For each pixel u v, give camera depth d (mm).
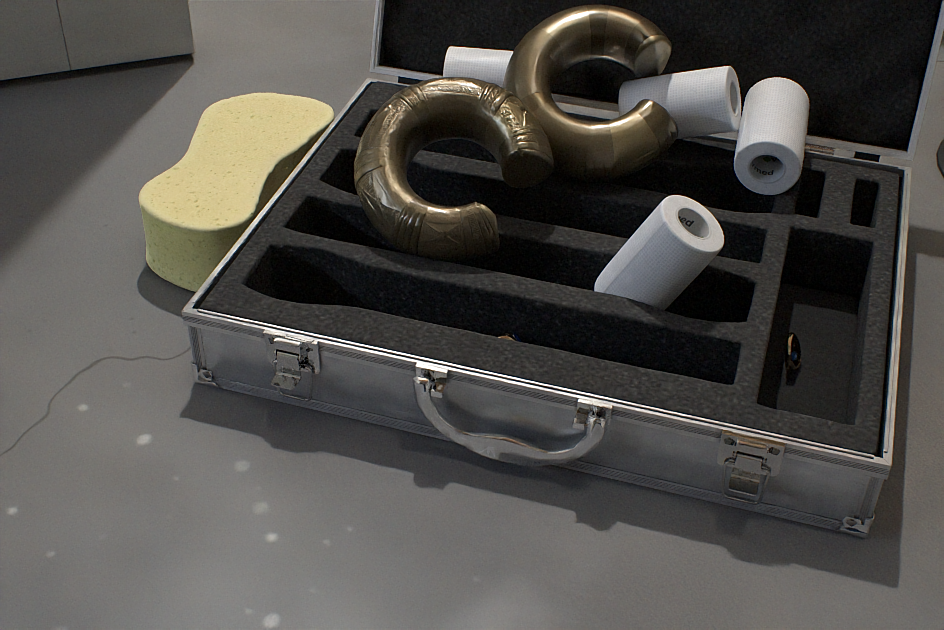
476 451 701
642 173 872
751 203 866
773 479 664
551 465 709
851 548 663
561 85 921
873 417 661
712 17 883
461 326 768
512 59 835
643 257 723
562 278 797
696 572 649
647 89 845
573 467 704
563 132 804
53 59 1041
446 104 784
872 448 644
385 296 772
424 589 638
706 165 858
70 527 668
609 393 674
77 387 755
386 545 661
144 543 660
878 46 858
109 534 664
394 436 725
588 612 628
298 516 676
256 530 668
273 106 916
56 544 658
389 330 713
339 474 701
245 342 725
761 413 663
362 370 709
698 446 666
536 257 794
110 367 769
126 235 880
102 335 793
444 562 652
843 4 857
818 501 664
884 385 702
